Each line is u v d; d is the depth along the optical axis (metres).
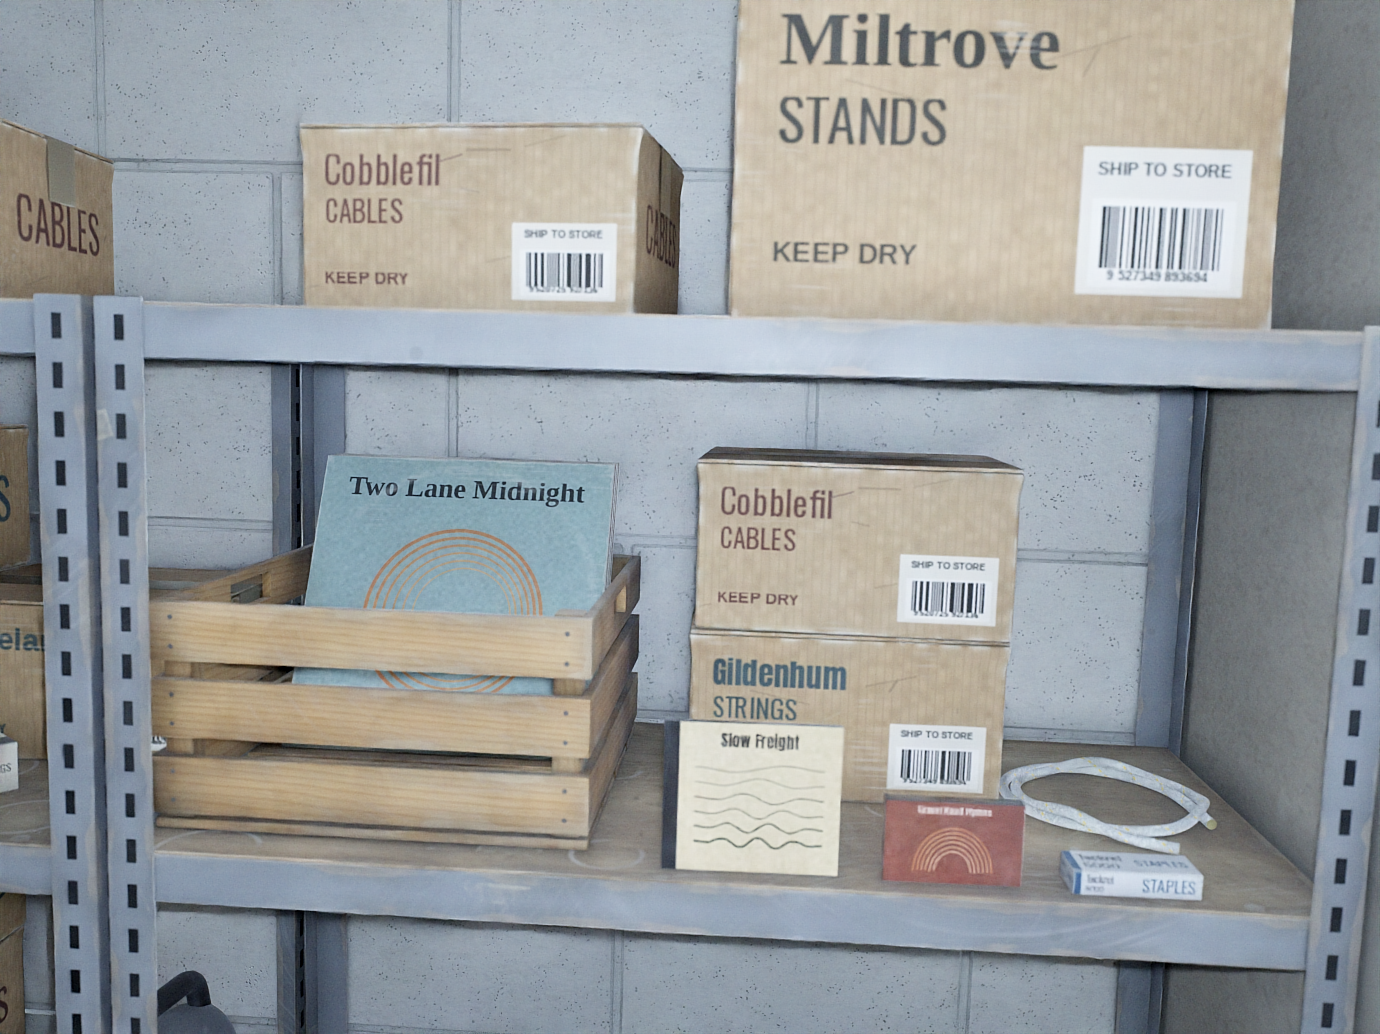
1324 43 1.024
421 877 0.948
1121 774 1.205
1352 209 0.963
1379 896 0.884
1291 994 1.022
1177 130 0.907
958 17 0.904
